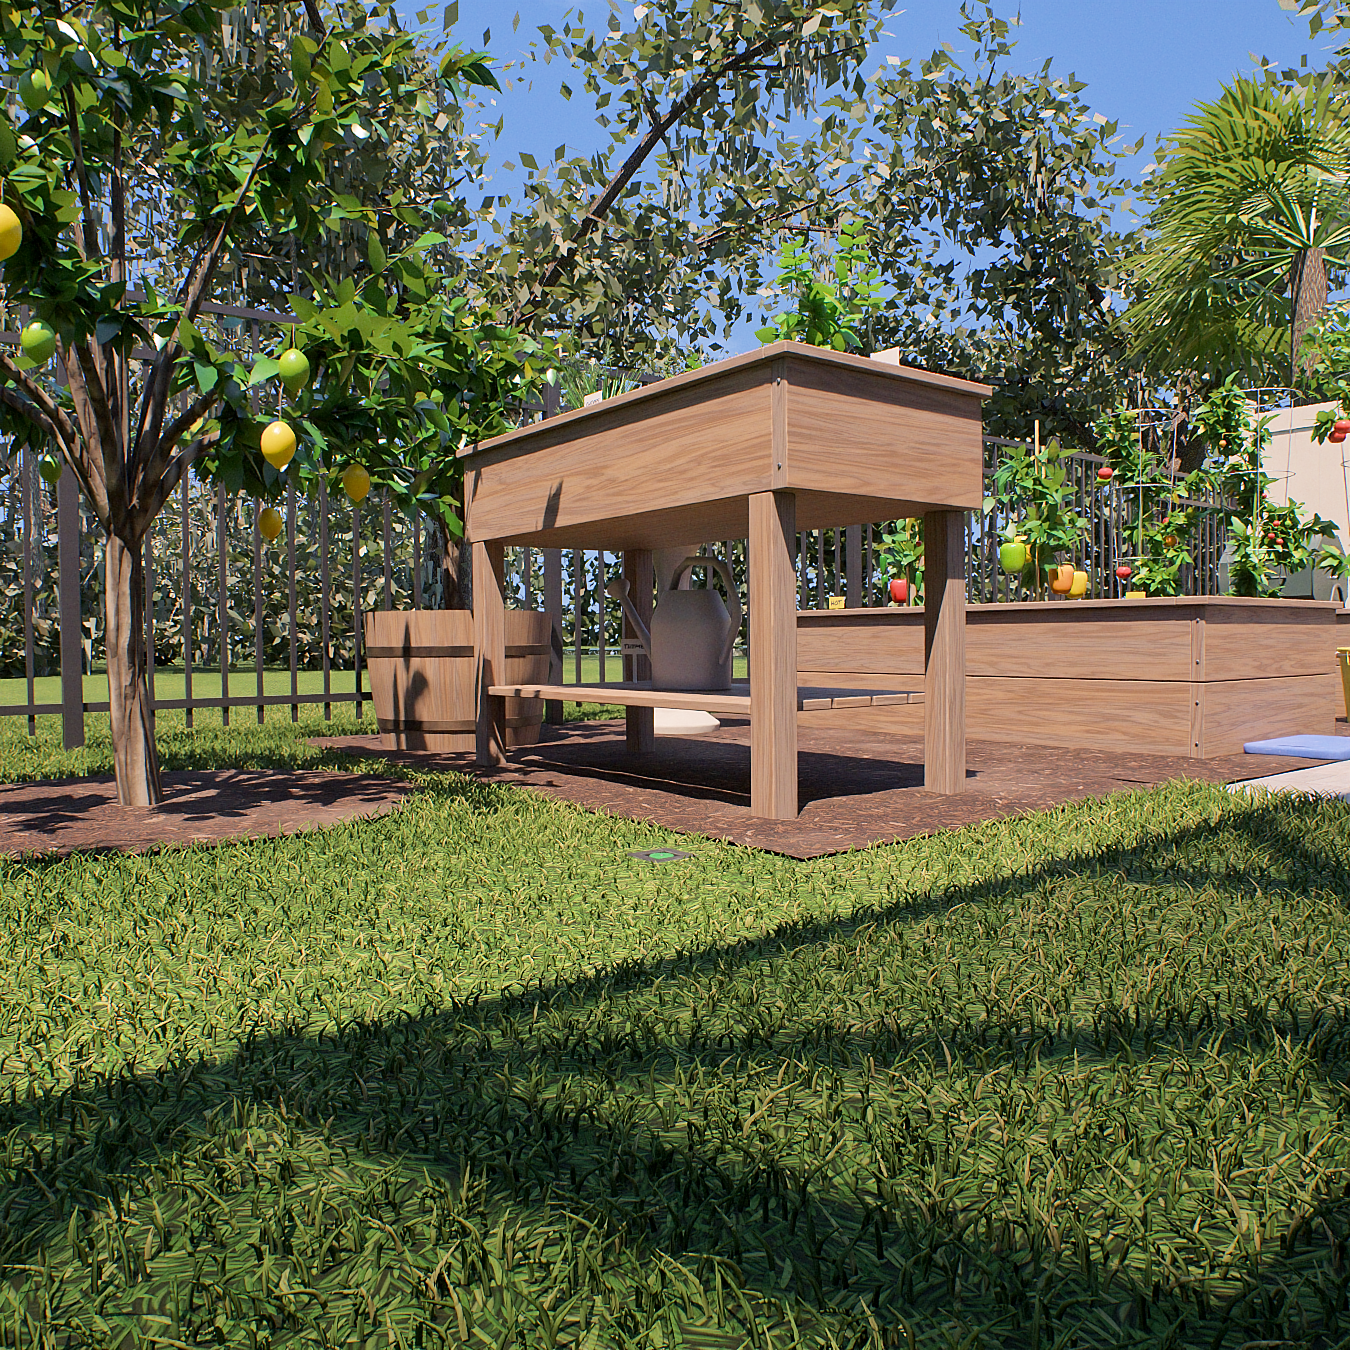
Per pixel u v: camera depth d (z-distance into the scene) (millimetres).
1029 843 1577
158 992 883
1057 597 5877
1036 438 3190
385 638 3028
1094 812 1756
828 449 1809
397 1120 661
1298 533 4575
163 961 983
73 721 2982
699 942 1087
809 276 1988
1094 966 987
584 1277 508
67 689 2971
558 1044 803
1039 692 3008
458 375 2954
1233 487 4669
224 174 2253
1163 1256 510
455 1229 538
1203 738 2630
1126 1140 637
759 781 1831
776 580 1797
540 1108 680
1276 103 8268
